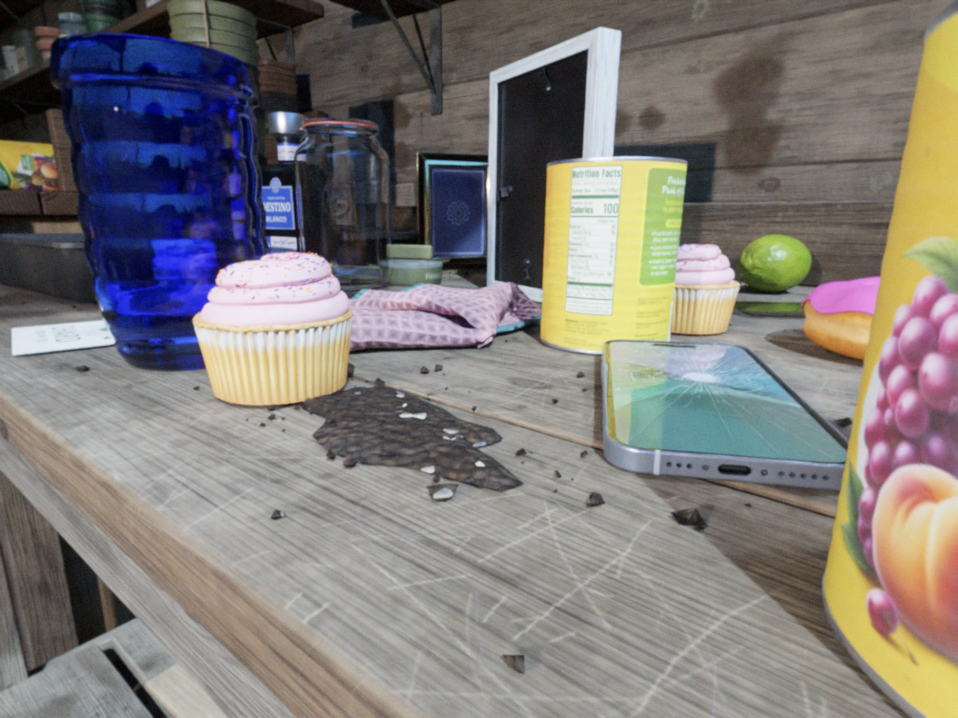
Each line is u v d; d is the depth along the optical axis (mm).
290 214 620
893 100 575
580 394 241
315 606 110
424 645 100
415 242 818
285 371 213
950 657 80
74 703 686
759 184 665
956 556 78
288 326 208
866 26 578
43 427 202
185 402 227
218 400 230
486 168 767
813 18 606
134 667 742
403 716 87
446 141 950
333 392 241
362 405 214
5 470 362
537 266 498
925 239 82
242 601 117
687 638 102
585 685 92
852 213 586
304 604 110
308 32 1119
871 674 92
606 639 102
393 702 89
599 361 296
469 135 917
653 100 723
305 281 216
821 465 154
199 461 173
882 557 90
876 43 576
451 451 172
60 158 803
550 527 138
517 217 516
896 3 562
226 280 213
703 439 172
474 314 322
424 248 618
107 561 250
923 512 82
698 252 354
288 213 622
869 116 589
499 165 533
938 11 543
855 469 99
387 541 131
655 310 304
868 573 93
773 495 157
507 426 204
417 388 248
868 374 97
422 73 910
